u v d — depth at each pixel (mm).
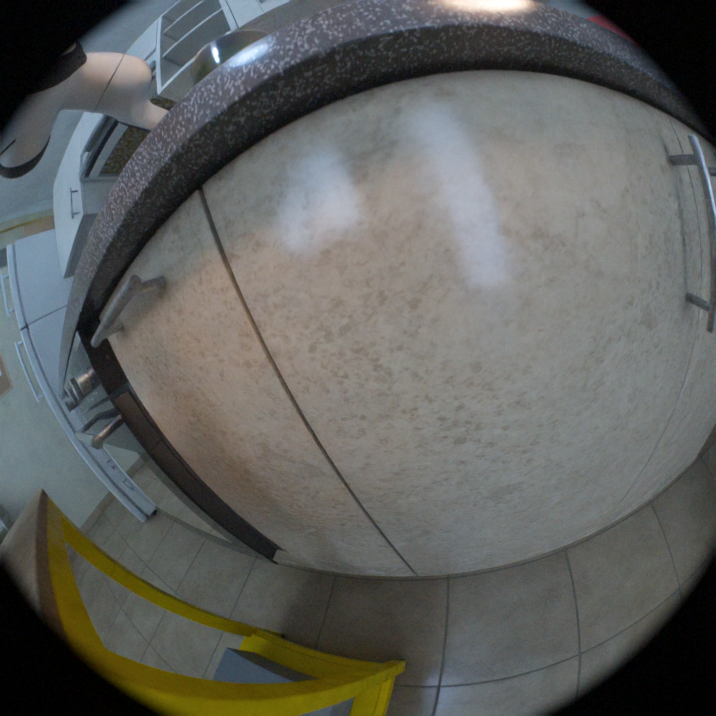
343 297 137
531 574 301
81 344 176
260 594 459
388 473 197
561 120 58
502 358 133
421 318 133
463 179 96
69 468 739
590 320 108
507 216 99
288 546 379
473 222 105
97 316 208
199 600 406
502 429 156
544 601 212
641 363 104
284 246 129
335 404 172
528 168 83
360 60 56
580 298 105
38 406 613
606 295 98
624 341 104
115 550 552
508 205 96
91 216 453
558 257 99
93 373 194
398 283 127
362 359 152
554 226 93
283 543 375
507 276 113
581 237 89
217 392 195
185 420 234
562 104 51
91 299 154
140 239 136
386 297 132
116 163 432
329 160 103
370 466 197
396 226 114
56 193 360
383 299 133
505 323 124
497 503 199
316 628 340
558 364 126
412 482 199
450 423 161
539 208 91
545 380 133
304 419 191
